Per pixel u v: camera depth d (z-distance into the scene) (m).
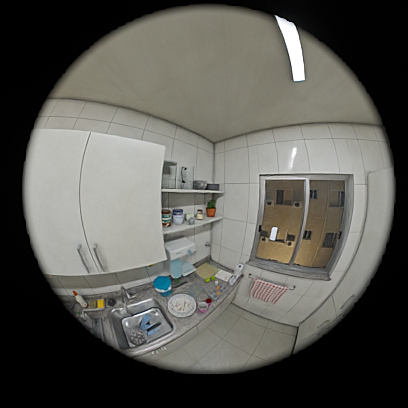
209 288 0.642
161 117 0.641
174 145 0.803
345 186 0.269
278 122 0.588
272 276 0.589
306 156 0.504
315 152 0.437
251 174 0.886
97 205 0.206
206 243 1.132
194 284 0.683
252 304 0.608
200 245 1.067
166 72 0.231
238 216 0.965
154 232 0.399
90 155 0.171
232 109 0.572
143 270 0.528
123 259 0.253
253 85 0.312
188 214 0.831
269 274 0.619
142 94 0.339
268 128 0.721
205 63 0.205
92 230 0.174
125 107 0.391
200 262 1.034
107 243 0.215
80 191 0.148
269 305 0.461
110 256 0.210
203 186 0.893
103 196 0.229
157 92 0.363
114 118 0.359
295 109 0.367
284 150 0.645
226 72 0.256
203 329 0.323
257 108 0.505
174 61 0.173
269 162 0.756
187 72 0.256
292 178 0.647
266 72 0.196
